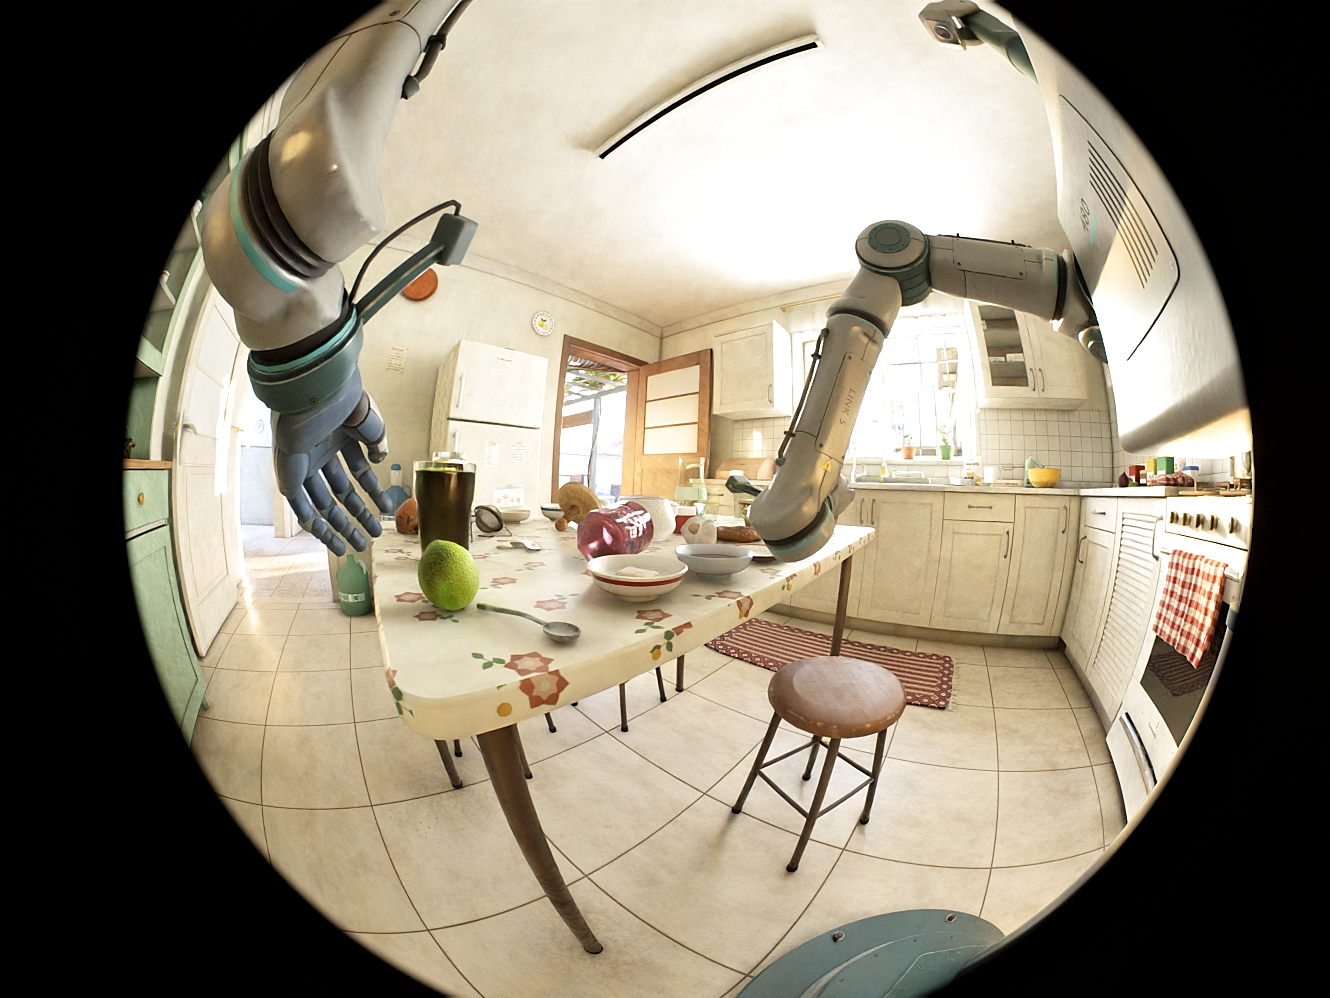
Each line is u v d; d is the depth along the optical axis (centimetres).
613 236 205.0
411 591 25.6
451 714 12.4
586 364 335.2
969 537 147.4
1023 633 118.5
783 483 34.2
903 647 158.2
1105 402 112.7
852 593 188.9
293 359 6.9
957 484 158.8
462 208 147.8
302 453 10.3
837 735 46.4
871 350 33.1
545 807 60.4
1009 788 42.2
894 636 174.3
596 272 251.8
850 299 32.6
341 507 150.1
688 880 42.0
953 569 151.9
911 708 102.5
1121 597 51.6
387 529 52.0
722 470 285.1
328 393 9.2
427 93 52.6
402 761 57.1
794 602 212.5
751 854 49.6
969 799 46.9
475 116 80.6
